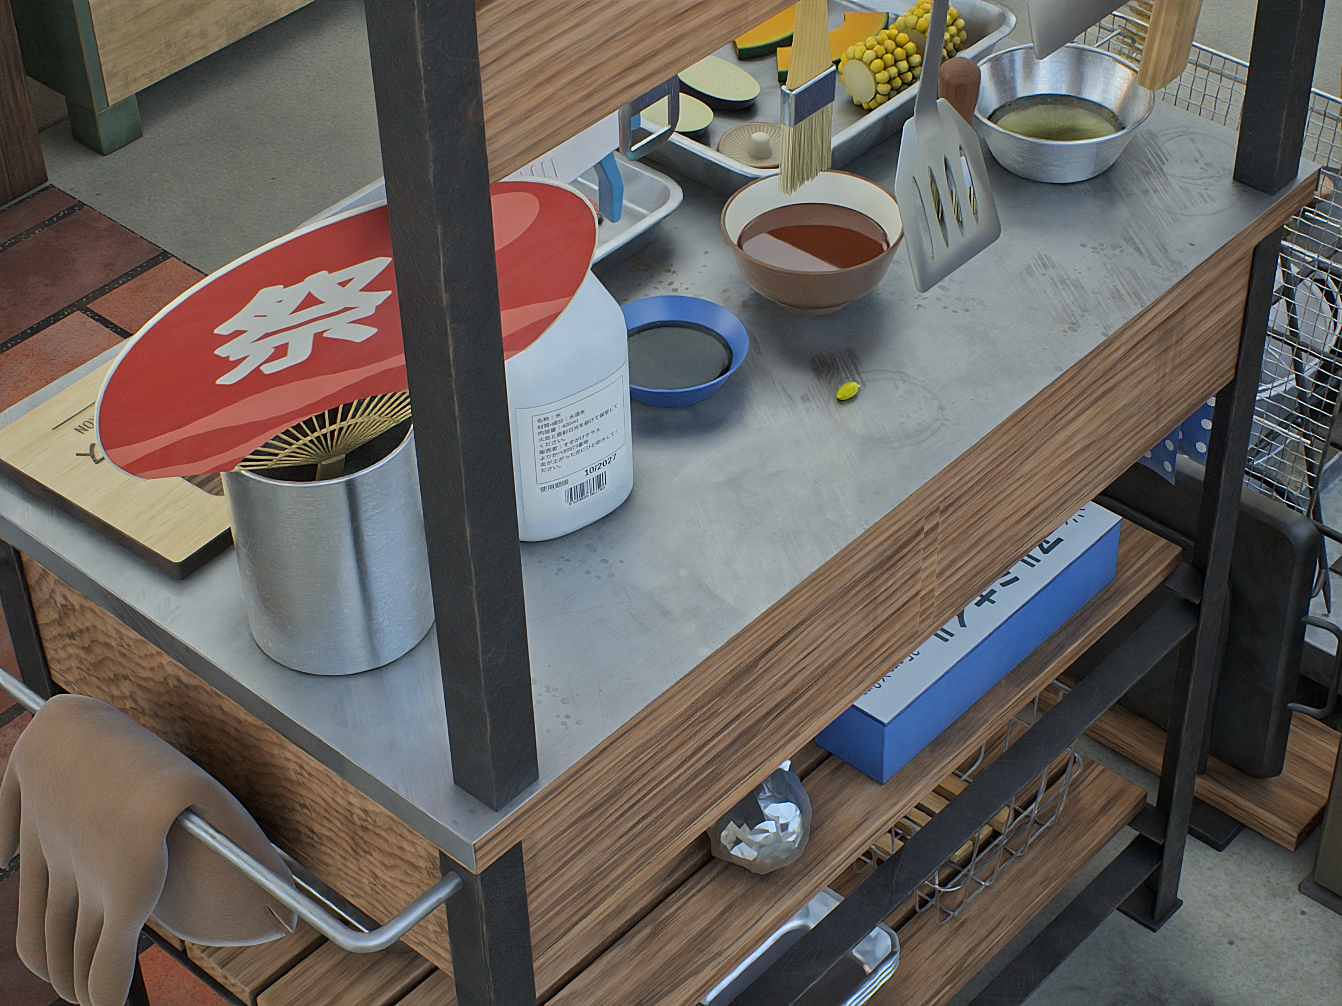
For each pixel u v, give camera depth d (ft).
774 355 4.902
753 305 5.026
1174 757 6.571
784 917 5.324
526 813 4.060
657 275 5.110
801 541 4.492
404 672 4.263
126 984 4.469
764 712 4.641
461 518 3.628
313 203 9.560
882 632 4.865
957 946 6.304
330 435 4.329
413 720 4.177
